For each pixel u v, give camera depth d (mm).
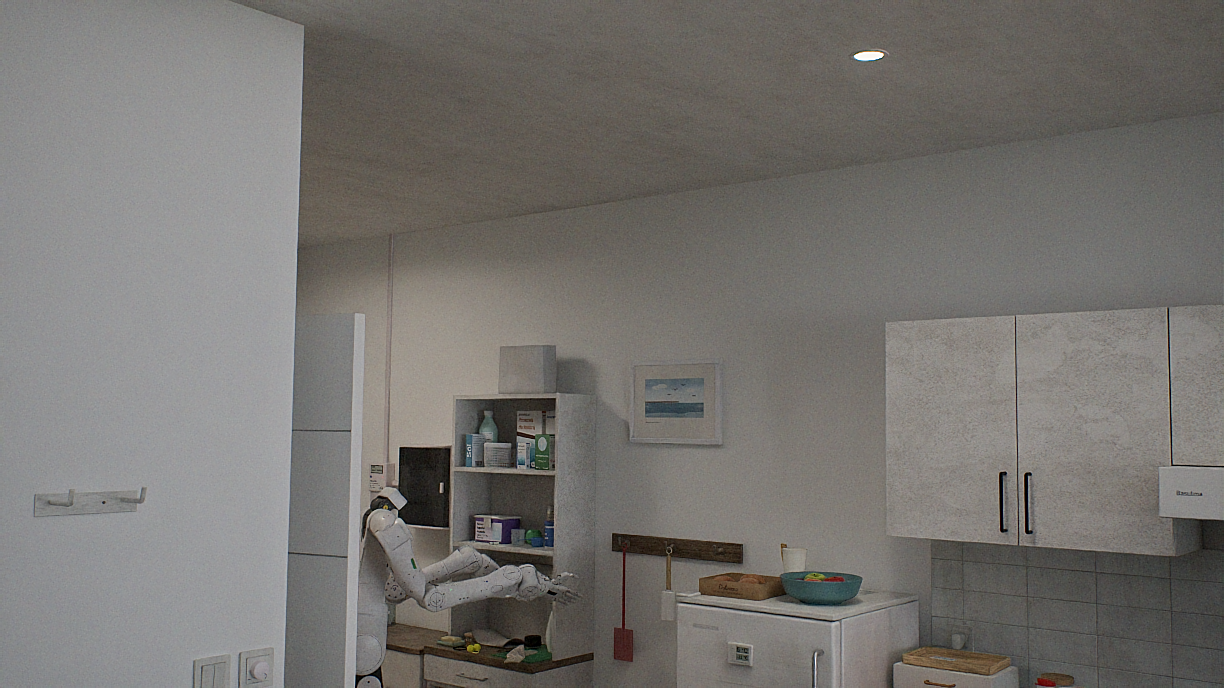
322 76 3034
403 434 5378
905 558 3779
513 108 3316
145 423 2314
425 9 2539
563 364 4777
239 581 2465
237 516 2468
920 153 3797
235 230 2490
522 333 4936
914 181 3843
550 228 4872
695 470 4326
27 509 2129
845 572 3911
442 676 4599
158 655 2317
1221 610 3182
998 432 3278
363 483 5538
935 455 3392
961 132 3527
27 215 2149
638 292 4551
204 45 2449
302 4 2517
